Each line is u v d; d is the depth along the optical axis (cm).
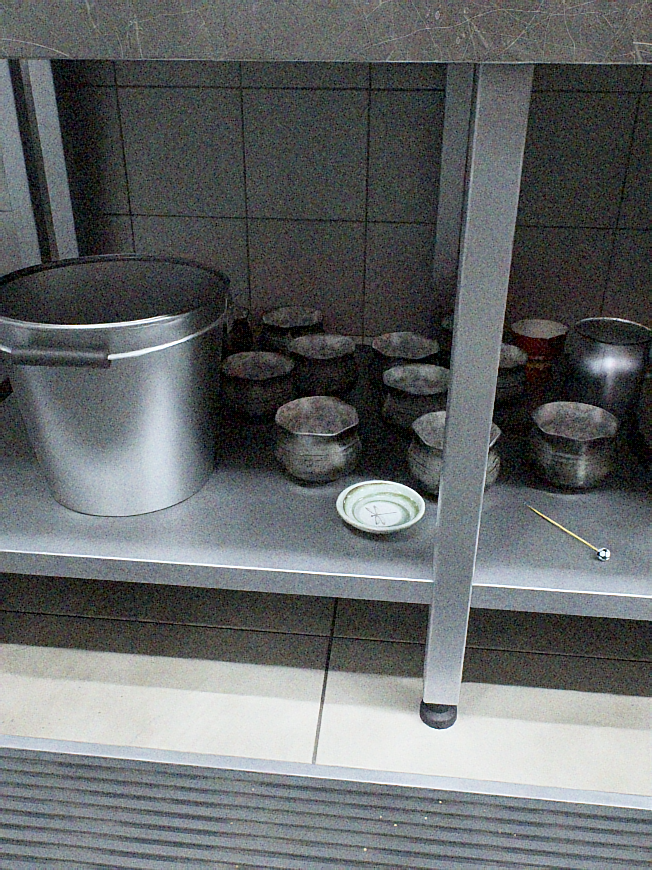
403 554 78.6
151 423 78.9
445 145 111.9
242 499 87.7
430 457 84.4
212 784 77.4
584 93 113.4
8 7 52.3
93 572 79.0
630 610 73.9
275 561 77.5
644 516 85.0
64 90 117.3
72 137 124.4
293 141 121.0
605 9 48.6
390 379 102.1
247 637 96.1
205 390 82.9
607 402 103.5
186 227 129.2
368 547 79.7
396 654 93.6
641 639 96.1
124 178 126.5
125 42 52.5
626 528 82.9
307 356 105.9
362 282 130.3
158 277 93.9
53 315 91.5
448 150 112.1
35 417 79.4
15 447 98.4
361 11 50.1
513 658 93.1
